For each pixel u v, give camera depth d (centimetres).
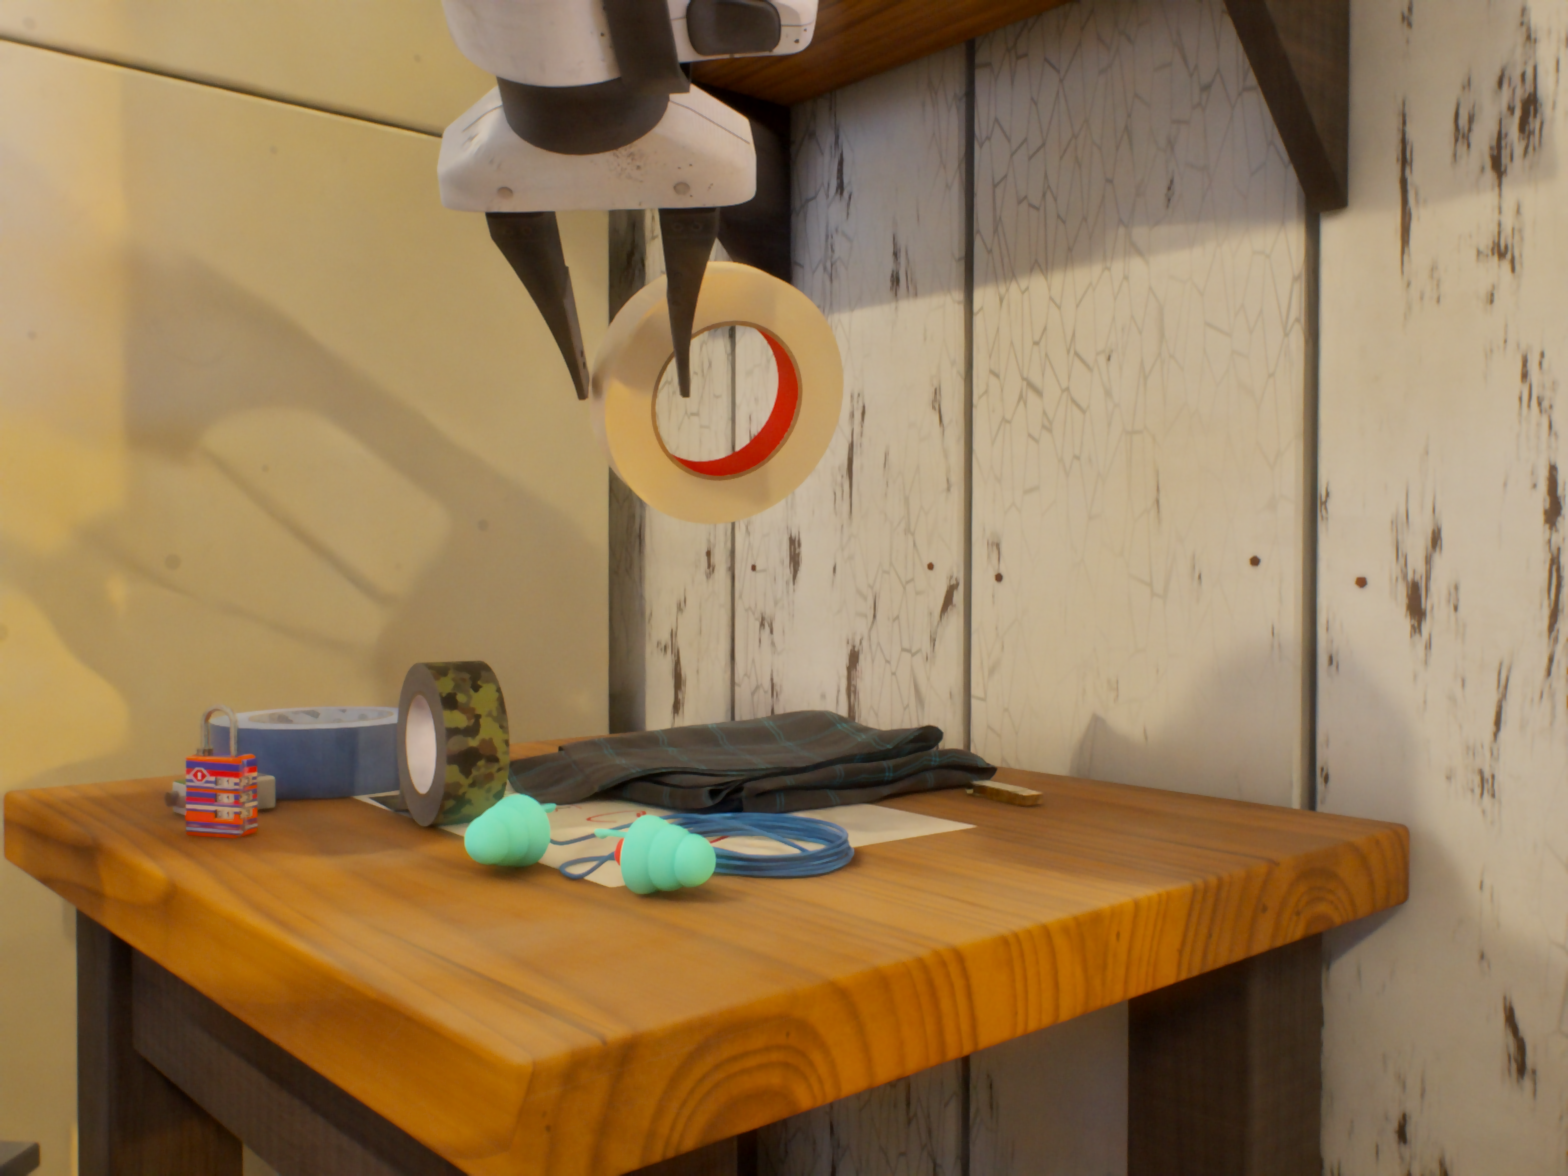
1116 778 84.0
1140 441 82.5
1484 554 67.9
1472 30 68.1
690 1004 40.7
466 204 54.6
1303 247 74.9
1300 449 75.1
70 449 89.6
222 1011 63.6
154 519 93.1
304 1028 46.3
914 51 93.7
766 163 103.8
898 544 97.5
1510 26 66.8
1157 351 81.5
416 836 65.7
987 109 91.1
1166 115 80.9
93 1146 76.1
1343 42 71.8
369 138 102.7
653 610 119.8
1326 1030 74.2
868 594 99.8
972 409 93.7
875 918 50.6
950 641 93.9
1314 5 69.8
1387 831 67.9
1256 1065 65.6
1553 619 65.5
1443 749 69.4
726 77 98.7
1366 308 72.2
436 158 106.2
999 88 90.4
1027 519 88.9
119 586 91.7
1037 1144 88.8
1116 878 57.2
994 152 90.7
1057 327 87.0
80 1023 77.9
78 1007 78.1
